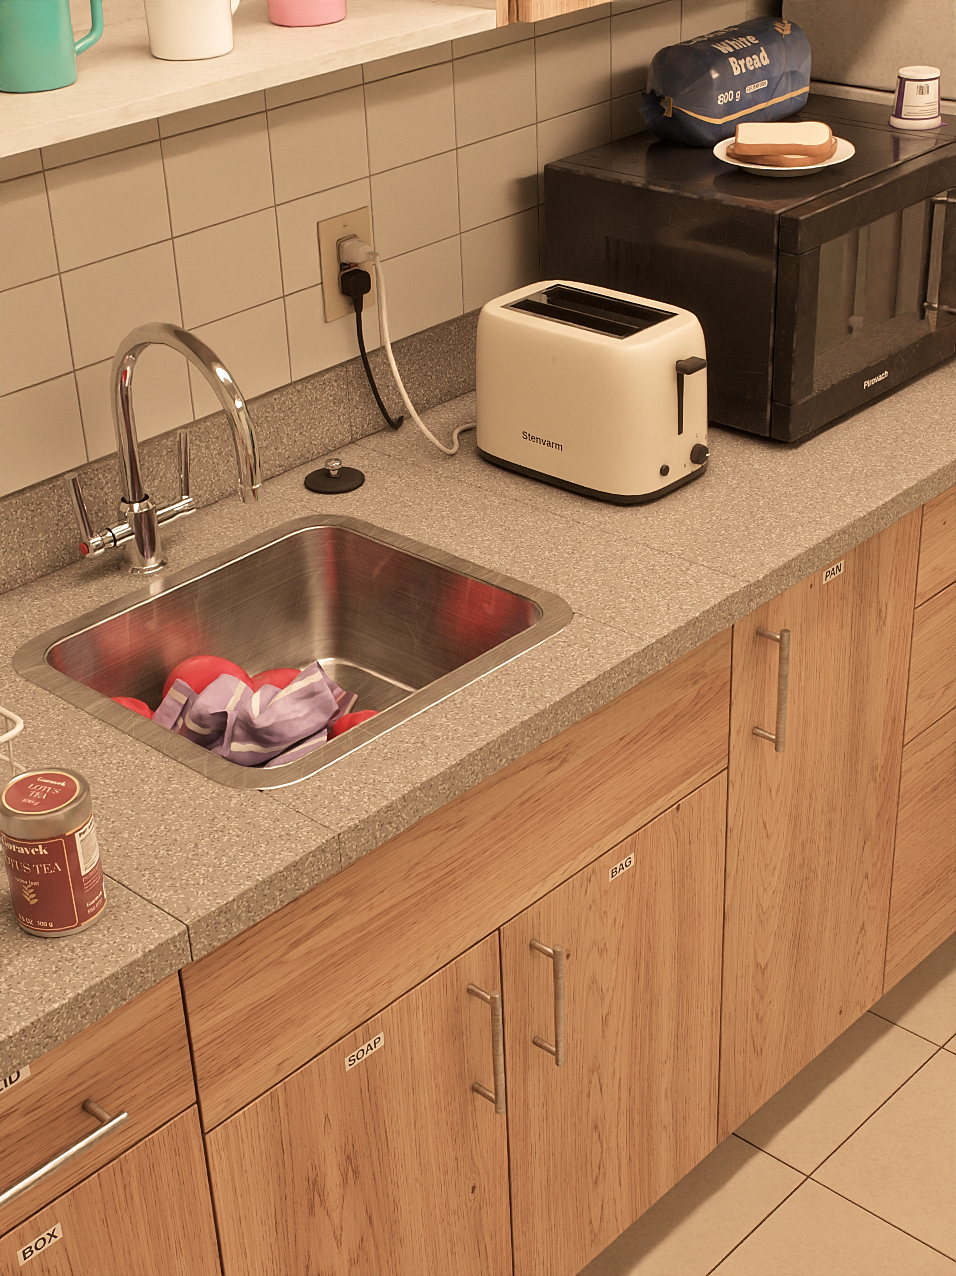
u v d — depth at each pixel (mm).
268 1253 1762
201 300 2121
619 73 2528
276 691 1904
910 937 2637
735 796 2147
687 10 2592
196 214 2078
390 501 2201
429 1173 1922
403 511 2175
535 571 2030
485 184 2403
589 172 2324
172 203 2050
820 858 2355
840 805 2350
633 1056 2160
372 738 1744
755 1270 2347
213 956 1577
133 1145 1581
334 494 2224
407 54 2236
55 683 1856
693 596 1965
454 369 2453
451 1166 1948
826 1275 2336
